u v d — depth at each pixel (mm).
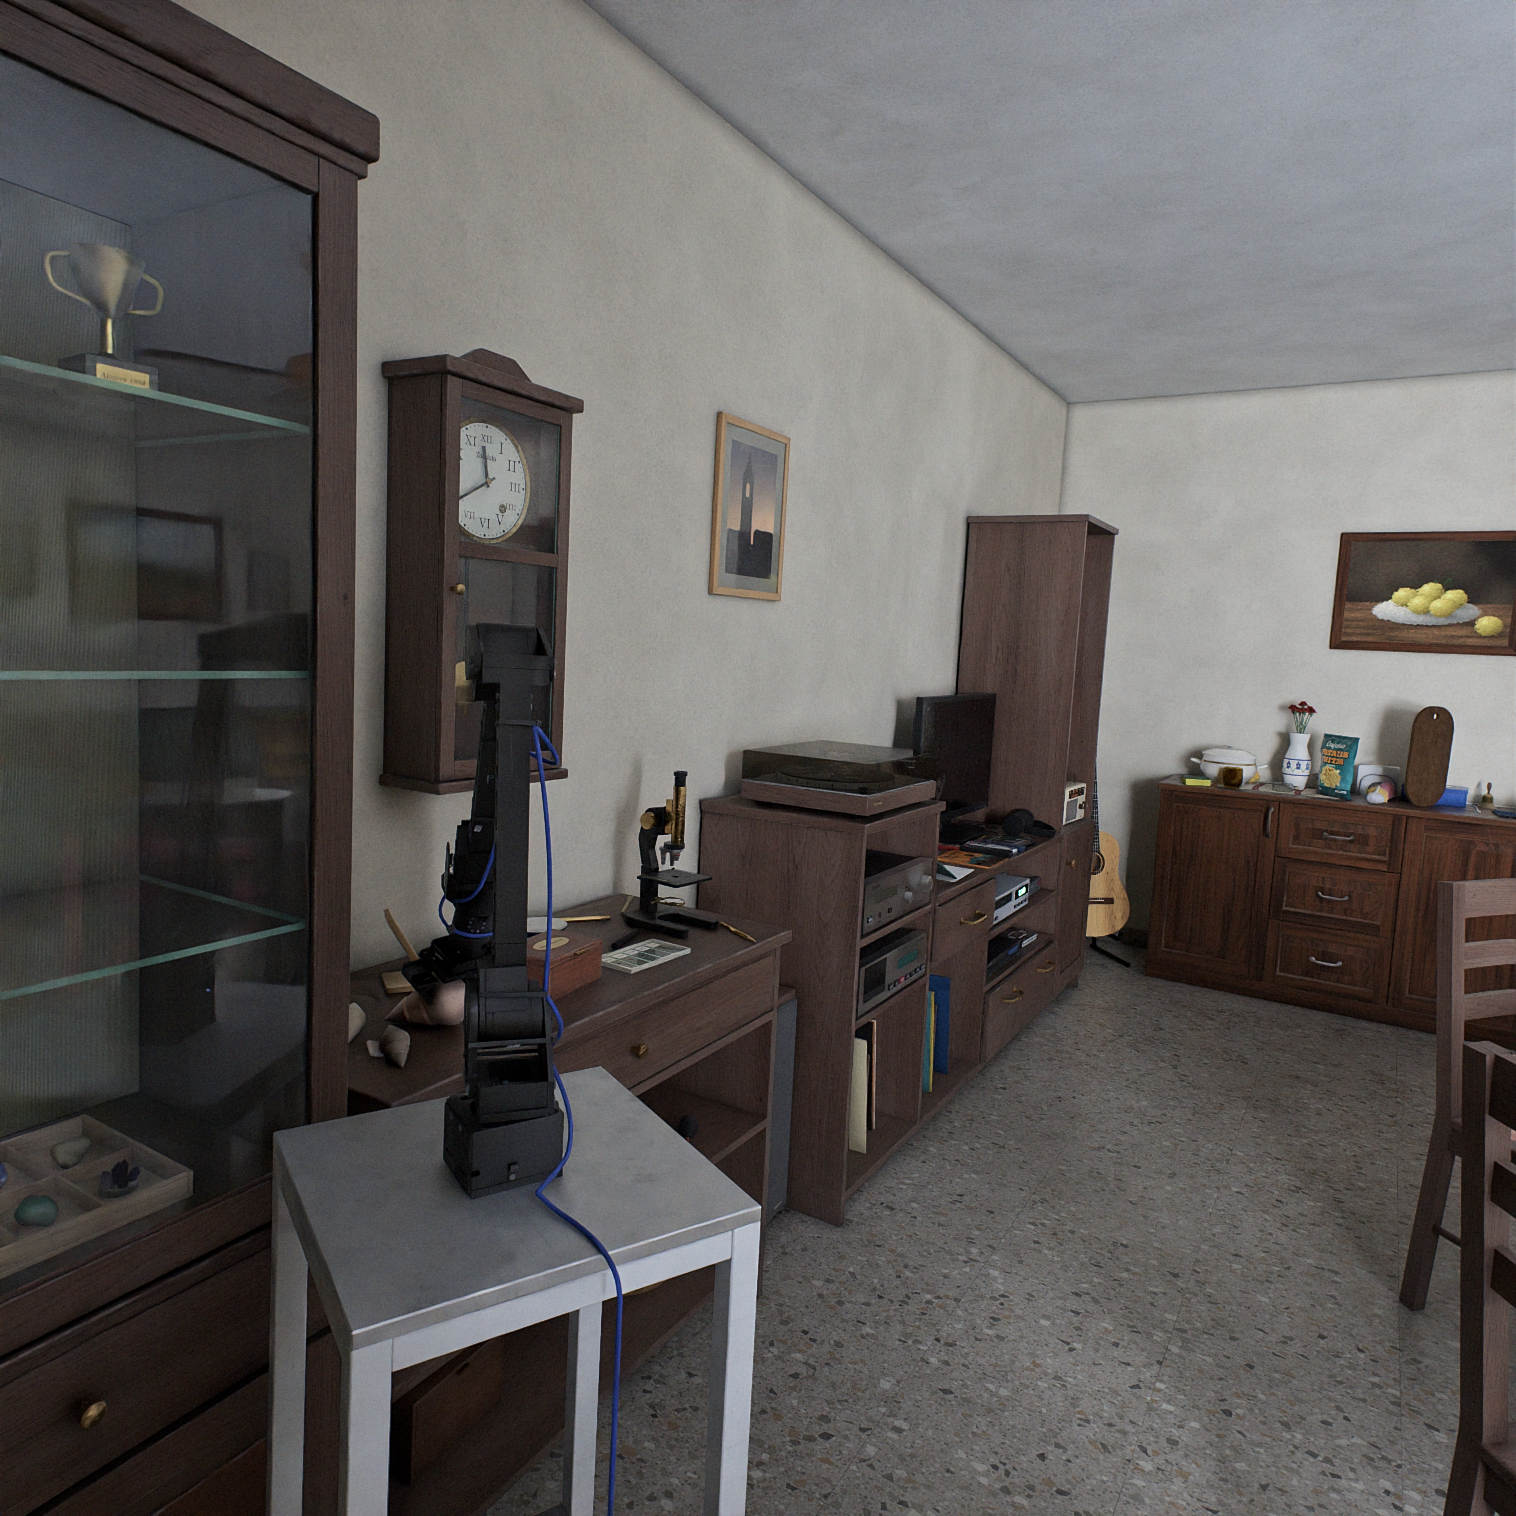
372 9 1670
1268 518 4717
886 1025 2955
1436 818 4056
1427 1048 3957
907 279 3437
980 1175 2816
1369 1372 2132
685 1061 1909
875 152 2618
